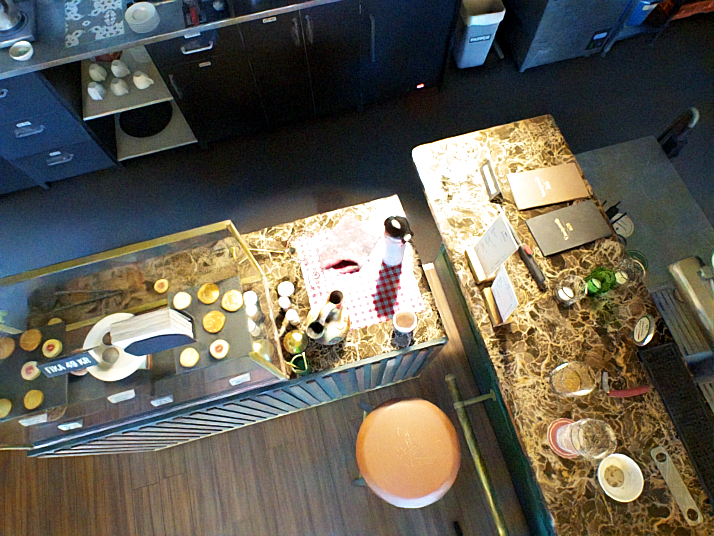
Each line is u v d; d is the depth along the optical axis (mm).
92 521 2092
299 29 2223
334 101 2760
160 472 2165
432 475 1439
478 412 2217
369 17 2310
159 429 1500
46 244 2660
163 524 2079
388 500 1428
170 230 2664
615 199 1609
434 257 2539
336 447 2181
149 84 2469
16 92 2111
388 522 2051
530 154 1399
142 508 2107
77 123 2381
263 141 2884
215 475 2152
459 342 2352
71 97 2331
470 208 1335
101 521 2091
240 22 2080
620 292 1221
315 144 2860
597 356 1159
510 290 1026
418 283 1515
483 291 1213
